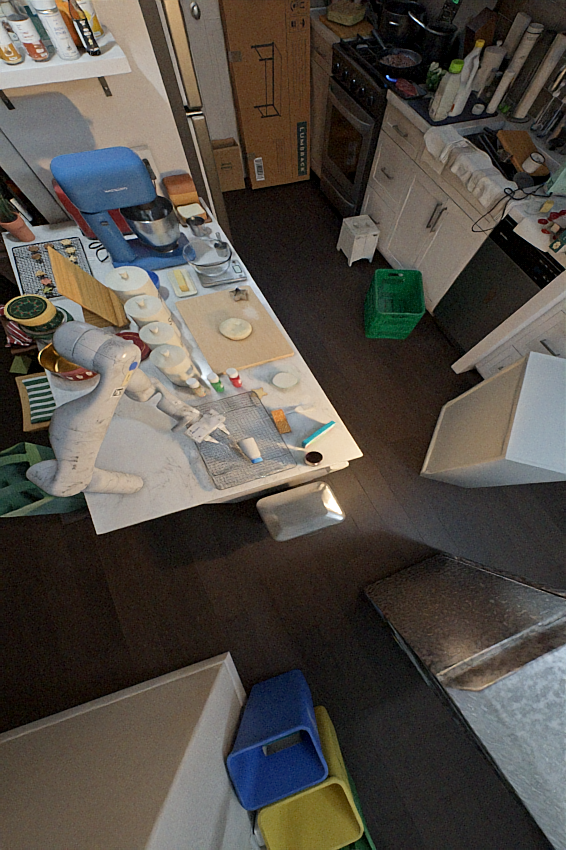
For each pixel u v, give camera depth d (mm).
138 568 1664
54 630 1560
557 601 910
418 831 1346
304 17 1855
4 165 1038
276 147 2416
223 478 925
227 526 1746
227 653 1529
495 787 1400
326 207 2621
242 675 1517
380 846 1327
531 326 1551
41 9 686
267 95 2125
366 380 2078
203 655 1540
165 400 750
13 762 1170
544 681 727
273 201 2629
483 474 1432
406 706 1492
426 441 1944
